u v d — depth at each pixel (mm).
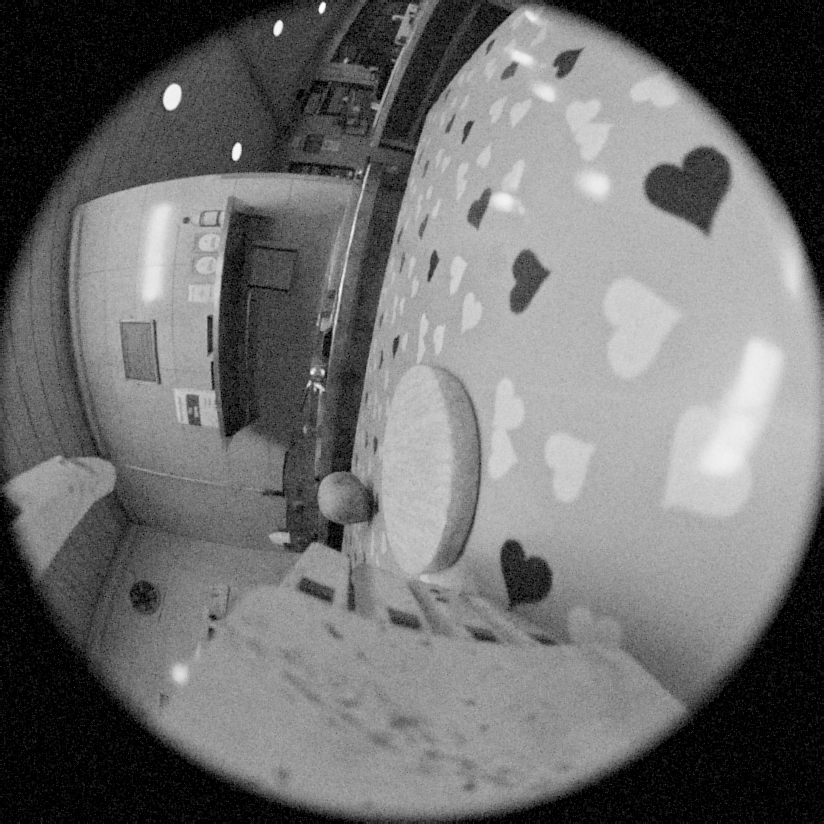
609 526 59
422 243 256
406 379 200
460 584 127
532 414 97
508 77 95
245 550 2014
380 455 337
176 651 943
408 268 299
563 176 76
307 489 1129
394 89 294
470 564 122
